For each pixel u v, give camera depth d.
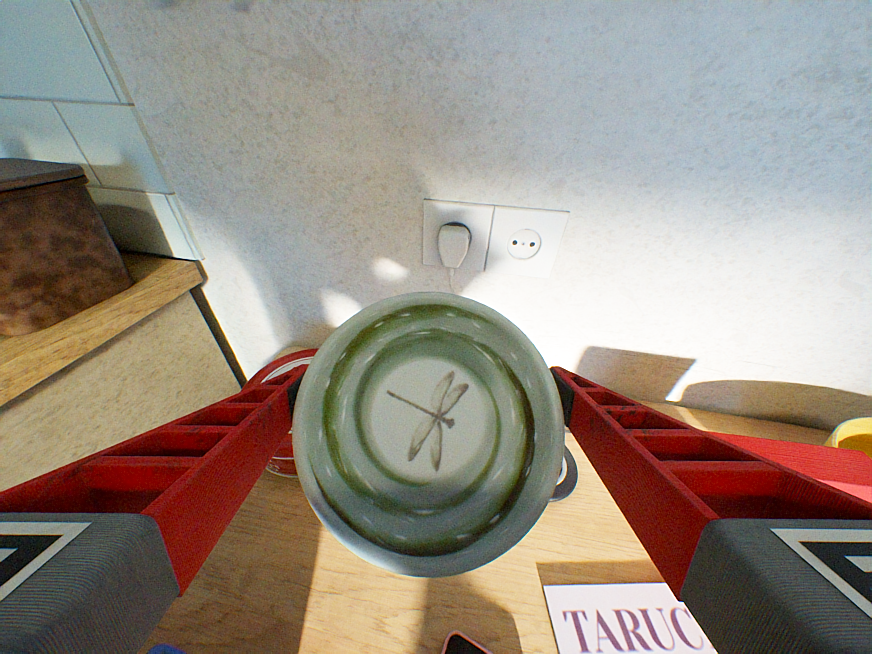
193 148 0.376
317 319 0.514
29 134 0.397
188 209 0.430
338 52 0.293
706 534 0.053
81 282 0.351
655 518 0.065
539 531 0.323
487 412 0.120
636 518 0.071
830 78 0.245
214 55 0.313
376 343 0.127
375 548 0.088
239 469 0.077
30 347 0.308
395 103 0.309
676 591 0.060
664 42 0.250
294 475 0.356
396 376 0.125
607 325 0.418
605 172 0.312
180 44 0.313
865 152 0.267
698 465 0.067
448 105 0.302
